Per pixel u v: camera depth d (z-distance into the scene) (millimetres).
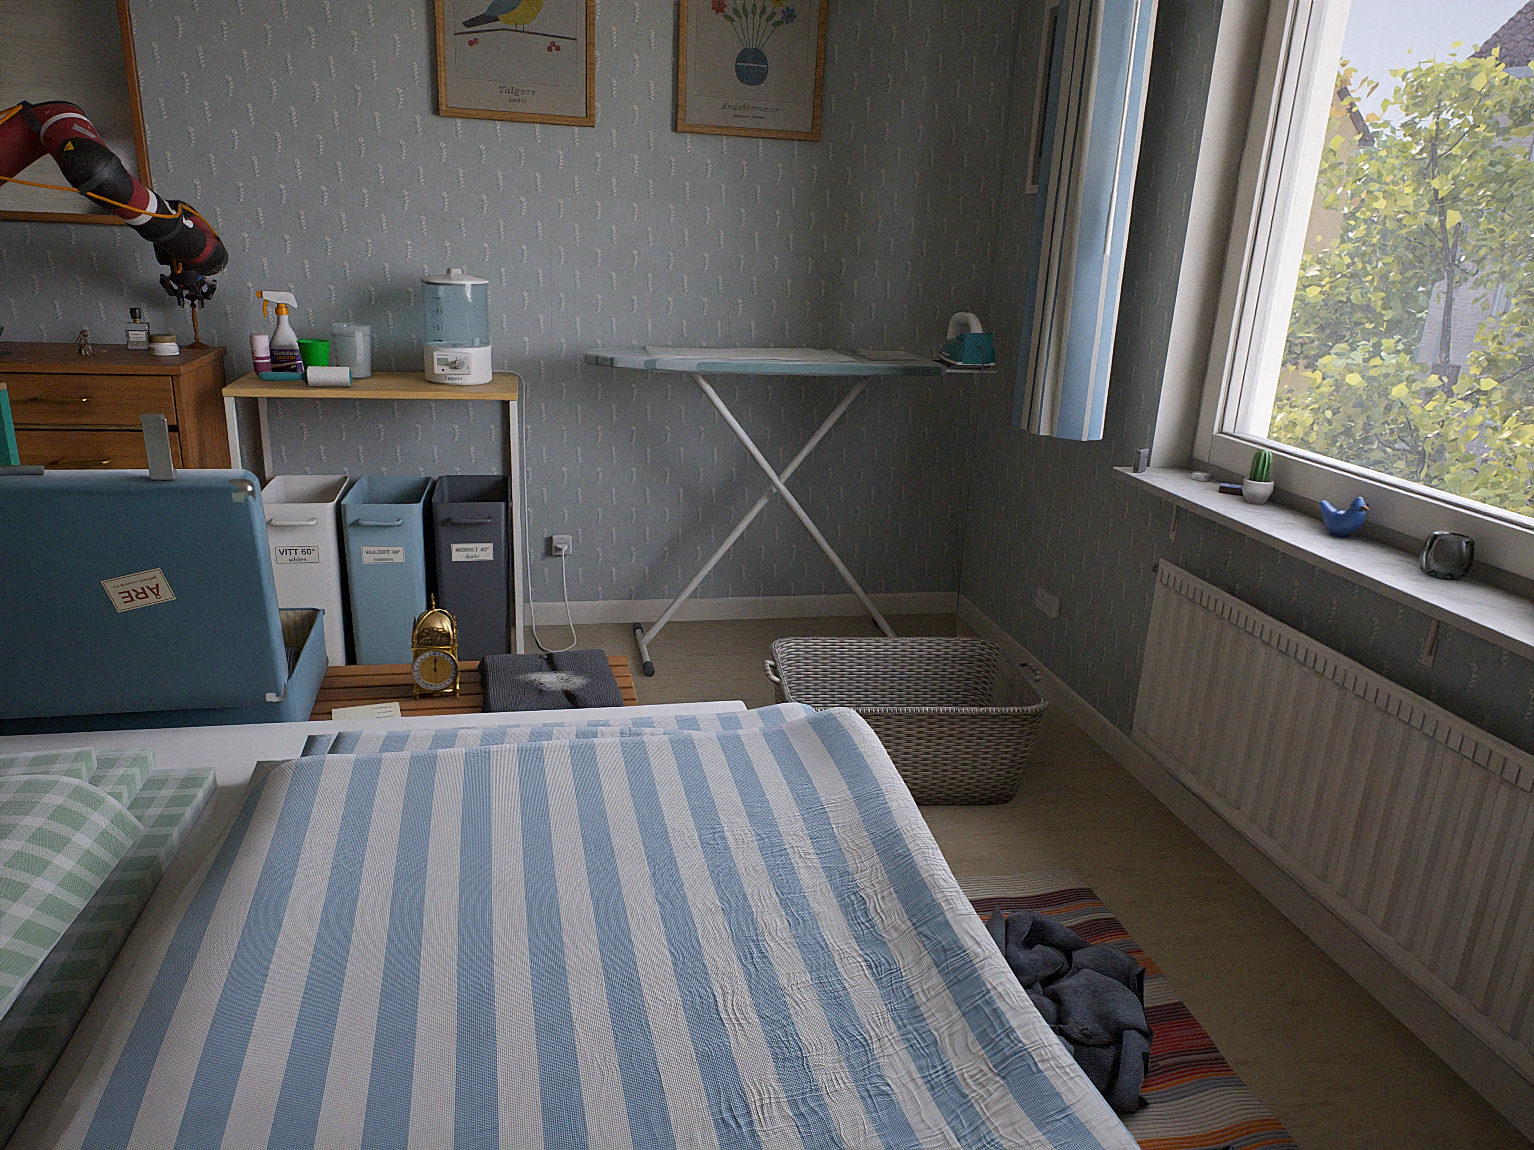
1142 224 2608
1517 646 1531
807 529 3265
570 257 3175
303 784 1164
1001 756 2458
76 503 1371
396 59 2927
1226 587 2308
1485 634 1582
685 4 3009
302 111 2920
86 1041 968
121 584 1436
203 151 2902
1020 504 3287
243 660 1531
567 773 1216
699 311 3300
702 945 938
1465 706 1738
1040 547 3165
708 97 3102
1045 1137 740
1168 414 2567
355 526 2907
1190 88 2411
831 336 3407
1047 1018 1726
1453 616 1635
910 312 3436
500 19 2934
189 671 1521
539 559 3438
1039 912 1959
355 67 2914
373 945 918
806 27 3097
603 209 3153
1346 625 1986
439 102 2958
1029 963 1850
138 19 2783
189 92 2854
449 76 2951
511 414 2898
